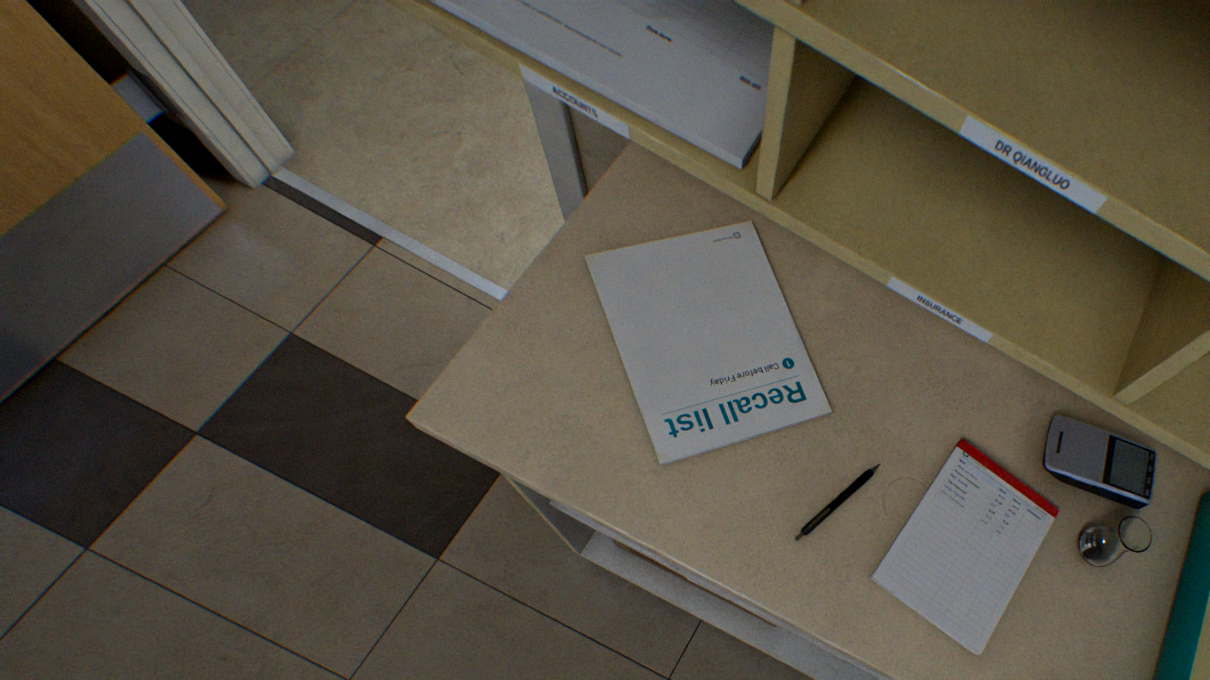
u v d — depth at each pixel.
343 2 1.778
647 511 0.671
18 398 1.359
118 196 1.338
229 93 1.429
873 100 0.424
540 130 0.884
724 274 0.760
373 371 1.525
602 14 0.386
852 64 0.284
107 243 1.363
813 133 0.396
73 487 1.336
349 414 1.487
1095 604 0.750
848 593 0.692
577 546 1.356
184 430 1.407
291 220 1.582
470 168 1.721
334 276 1.567
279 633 1.341
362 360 1.526
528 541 1.493
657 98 0.378
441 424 0.652
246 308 1.505
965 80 0.284
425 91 1.755
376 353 1.538
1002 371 0.812
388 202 1.647
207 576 1.342
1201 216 0.291
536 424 0.671
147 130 1.325
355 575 1.400
